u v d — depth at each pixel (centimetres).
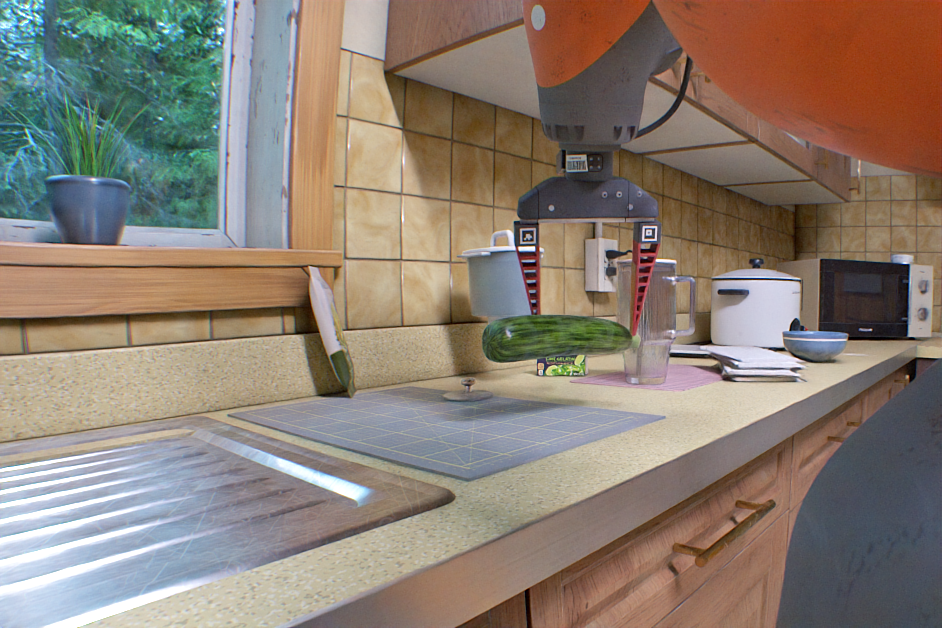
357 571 29.0
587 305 144.4
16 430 51.4
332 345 79.2
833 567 14.1
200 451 52.3
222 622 22.6
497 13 76.7
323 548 31.5
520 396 85.9
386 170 93.7
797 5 11.0
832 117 13.7
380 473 45.3
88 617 21.3
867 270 209.9
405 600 28.5
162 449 51.4
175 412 66.2
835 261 206.3
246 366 74.5
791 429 79.4
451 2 81.0
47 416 53.7
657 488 49.7
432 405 76.4
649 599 58.4
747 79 14.0
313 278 77.0
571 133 56.2
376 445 54.7
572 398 84.5
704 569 69.0
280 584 26.8
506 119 116.0
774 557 91.1
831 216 263.8
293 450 51.6
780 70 12.9
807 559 15.4
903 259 219.3
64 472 43.0
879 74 11.7
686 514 65.6
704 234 194.3
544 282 130.6
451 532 35.1
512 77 97.8
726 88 15.6
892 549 12.7
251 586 26.2
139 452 50.7
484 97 107.7
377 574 28.9
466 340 109.9
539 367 108.3
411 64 88.3
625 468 49.7
